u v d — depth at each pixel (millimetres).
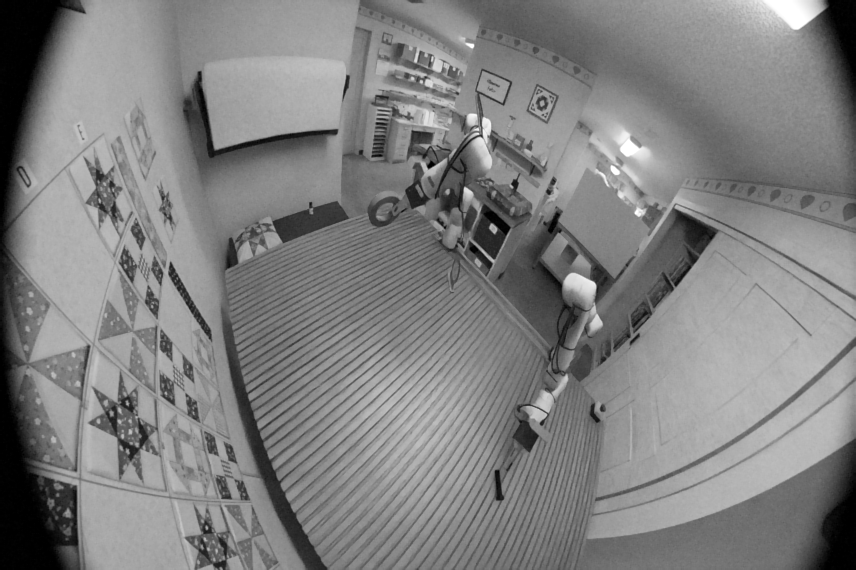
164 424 154
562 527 524
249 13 501
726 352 394
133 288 149
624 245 2204
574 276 579
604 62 1015
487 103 2124
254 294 677
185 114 484
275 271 784
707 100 412
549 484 640
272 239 1166
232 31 489
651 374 870
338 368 671
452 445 647
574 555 453
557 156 1823
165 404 177
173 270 331
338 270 929
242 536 219
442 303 1038
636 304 2002
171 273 317
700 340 583
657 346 938
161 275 262
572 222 2665
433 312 984
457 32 2405
